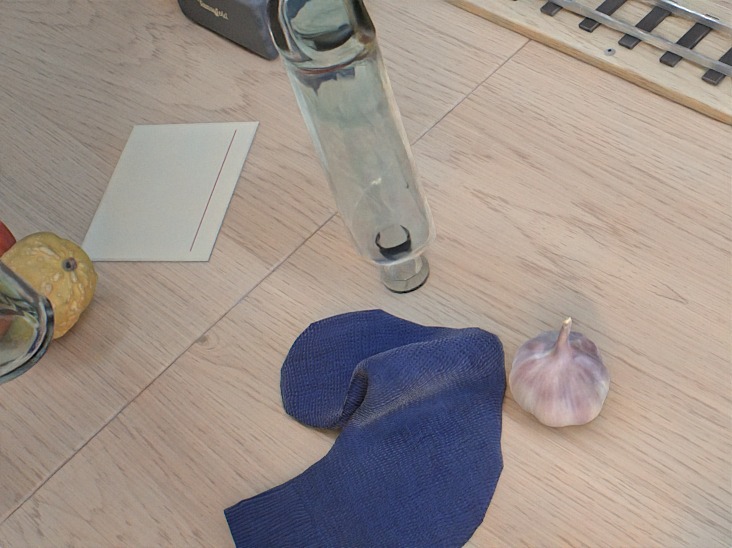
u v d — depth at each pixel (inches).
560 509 29.26
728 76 37.39
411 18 41.29
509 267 34.13
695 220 34.58
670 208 34.94
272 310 33.91
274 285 34.48
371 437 30.58
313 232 35.67
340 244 35.22
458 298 33.60
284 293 34.26
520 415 31.05
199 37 41.83
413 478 29.63
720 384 31.10
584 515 29.10
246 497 30.16
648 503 29.16
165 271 35.18
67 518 30.11
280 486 29.90
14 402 32.60
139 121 39.41
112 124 39.45
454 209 35.67
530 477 29.89
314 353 32.38
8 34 43.20
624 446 30.21
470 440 30.30
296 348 32.58
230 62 40.81
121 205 36.96
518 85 38.71
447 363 30.46
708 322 32.34
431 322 33.17
